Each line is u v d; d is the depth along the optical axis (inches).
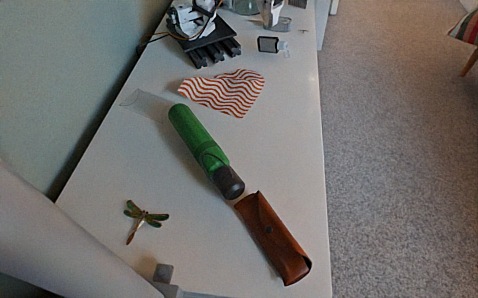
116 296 10.06
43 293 23.03
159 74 29.82
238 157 22.64
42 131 21.73
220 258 17.86
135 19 34.20
